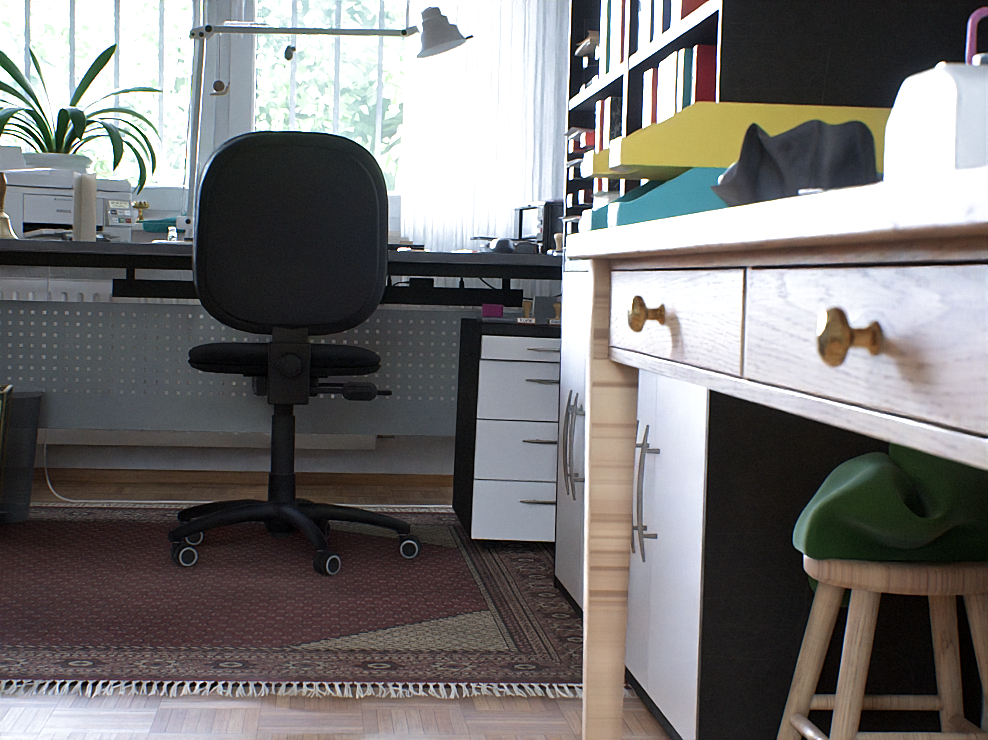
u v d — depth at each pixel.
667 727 2.794
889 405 1.015
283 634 3.516
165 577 4.136
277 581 4.123
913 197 0.861
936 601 2.392
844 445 2.558
